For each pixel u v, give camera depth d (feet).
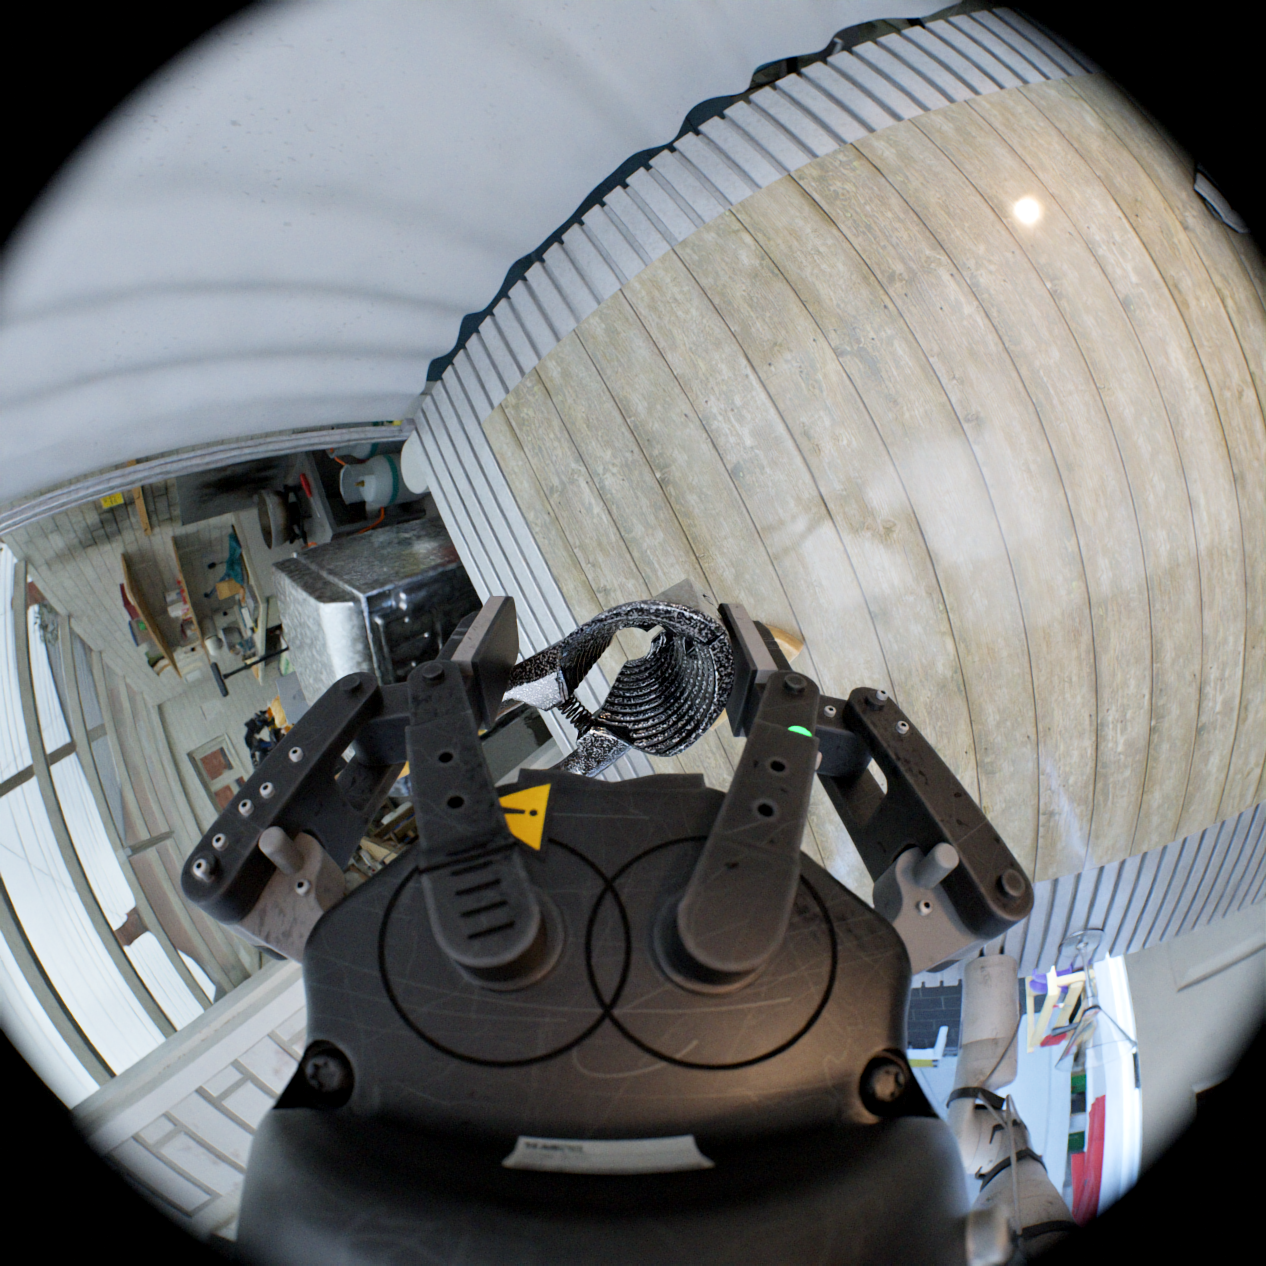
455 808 0.173
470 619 0.372
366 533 4.422
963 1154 0.425
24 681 1.609
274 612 6.258
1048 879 0.969
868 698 0.260
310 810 0.183
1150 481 0.502
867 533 1.044
